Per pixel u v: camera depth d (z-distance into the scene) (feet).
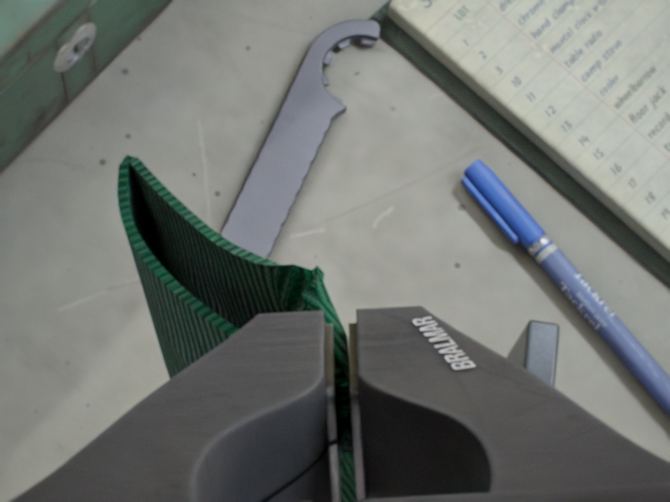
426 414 0.597
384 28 2.421
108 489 0.550
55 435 2.198
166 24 2.408
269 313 0.753
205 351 0.772
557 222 2.352
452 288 2.307
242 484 0.600
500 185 2.324
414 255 2.319
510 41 2.386
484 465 0.567
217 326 0.738
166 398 0.614
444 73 2.405
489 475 0.558
